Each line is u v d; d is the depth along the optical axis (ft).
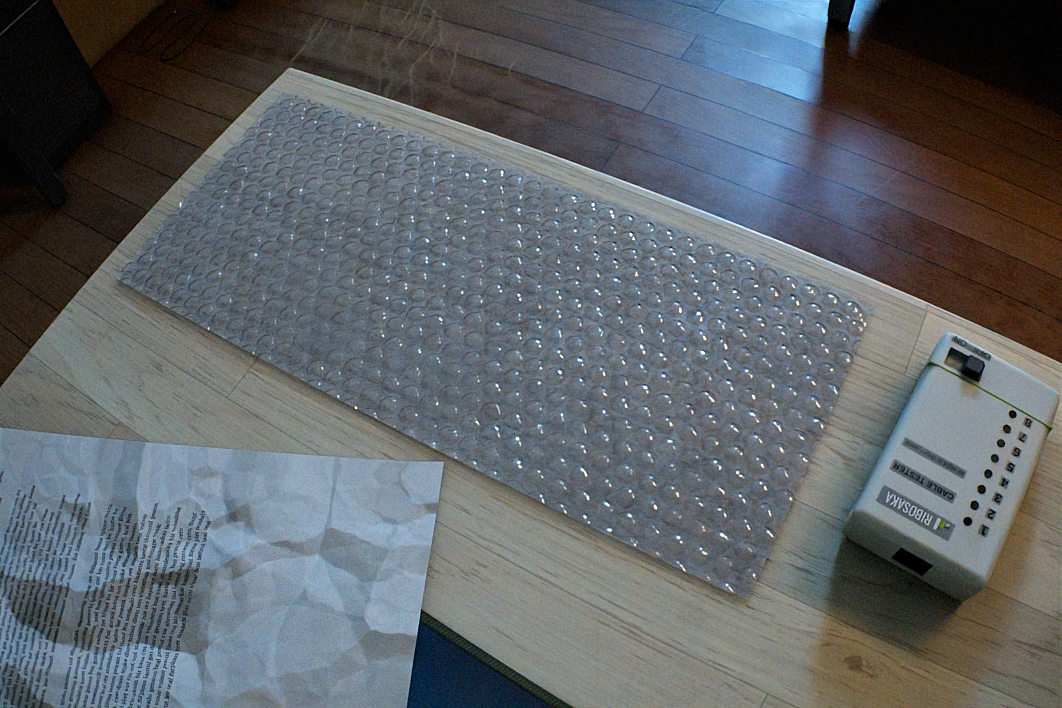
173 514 1.219
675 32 5.310
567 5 5.559
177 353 1.376
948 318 1.264
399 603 1.109
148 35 5.994
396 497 1.203
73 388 1.361
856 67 5.013
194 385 1.339
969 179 4.466
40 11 4.575
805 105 4.864
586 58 5.244
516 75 5.219
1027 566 1.044
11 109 4.424
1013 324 3.954
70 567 1.185
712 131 4.811
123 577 1.170
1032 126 4.649
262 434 1.279
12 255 4.924
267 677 1.070
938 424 1.081
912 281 4.149
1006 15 5.229
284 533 1.177
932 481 1.040
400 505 1.195
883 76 4.954
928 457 1.058
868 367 1.235
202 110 5.399
